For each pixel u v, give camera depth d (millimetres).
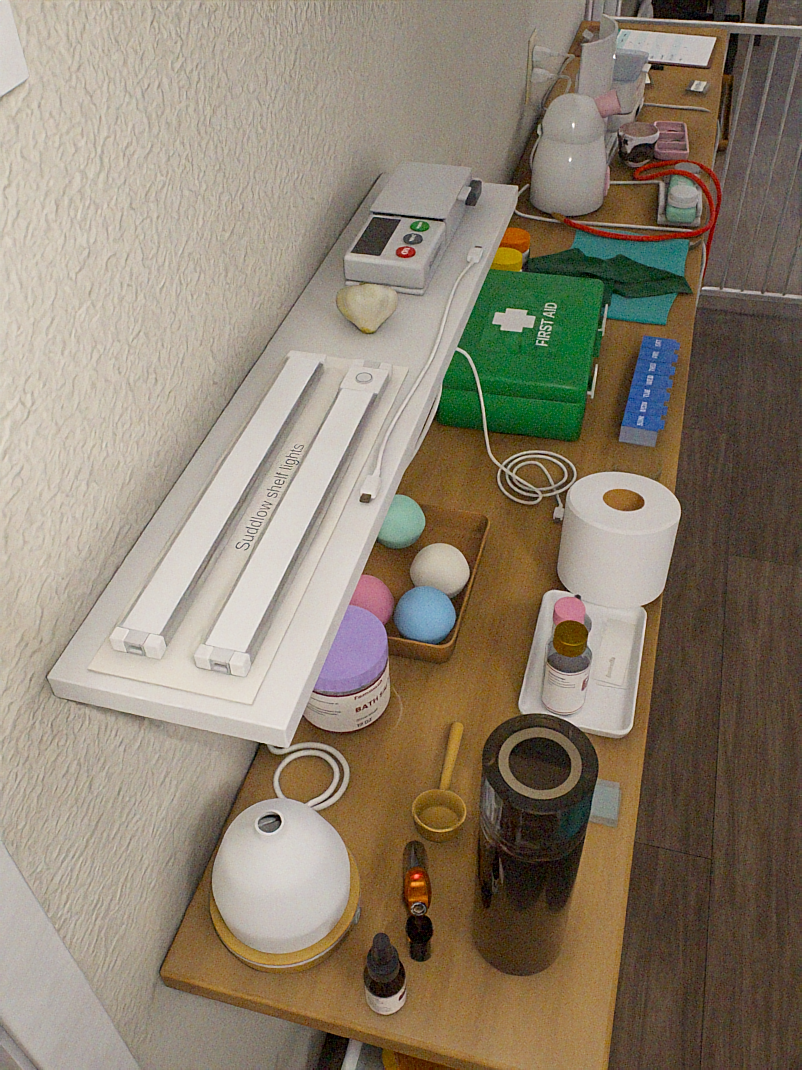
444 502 1191
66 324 520
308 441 701
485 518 1123
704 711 1929
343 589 600
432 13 1116
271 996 777
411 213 885
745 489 2396
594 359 1404
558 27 2115
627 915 1638
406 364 772
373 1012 767
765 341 2858
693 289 1537
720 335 2885
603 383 1361
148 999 788
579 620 950
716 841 1730
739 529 2296
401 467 694
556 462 1236
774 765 1839
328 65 827
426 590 1001
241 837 745
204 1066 955
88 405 554
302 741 948
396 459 688
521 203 1761
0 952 538
